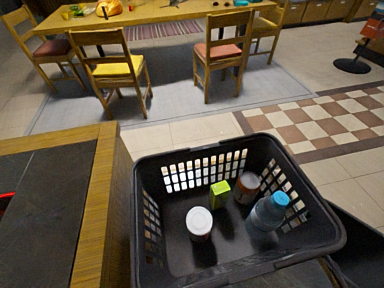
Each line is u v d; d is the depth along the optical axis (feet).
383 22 6.065
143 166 1.492
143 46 10.023
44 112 6.311
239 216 1.756
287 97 6.276
